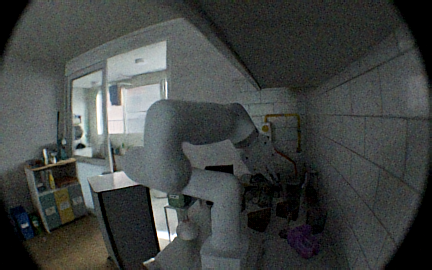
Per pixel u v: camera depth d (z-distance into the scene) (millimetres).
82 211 2302
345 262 361
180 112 344
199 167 1853
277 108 1601
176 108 342
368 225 302
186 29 1804
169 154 330
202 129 390
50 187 1913
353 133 472
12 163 1534
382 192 270
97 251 1599
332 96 684
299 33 288
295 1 188
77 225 2059
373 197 309
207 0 197
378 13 157
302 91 1526
